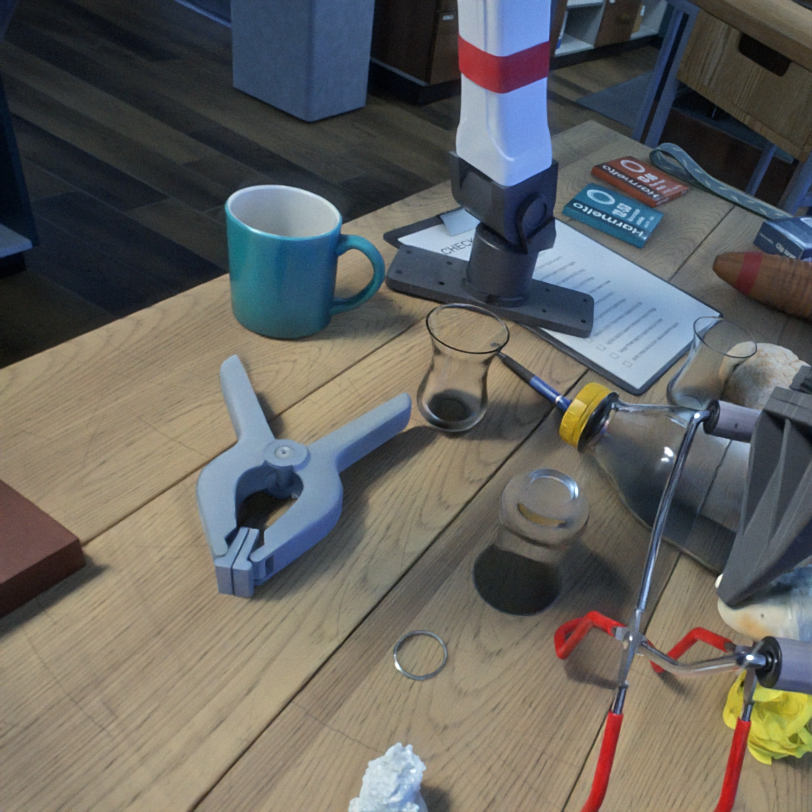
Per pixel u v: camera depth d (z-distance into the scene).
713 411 0.288
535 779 0.366
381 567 0.431
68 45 2.536
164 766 0.320
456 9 2.960
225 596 0.387
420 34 2.937
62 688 0.331
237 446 0.427
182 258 1.840
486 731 0.376
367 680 0.377
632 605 0.468
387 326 0.609
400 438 0.516
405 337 0.605
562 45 4.252
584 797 0.366
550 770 0.371
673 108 2.723
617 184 1.004
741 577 0.264
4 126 1.396
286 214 0.559
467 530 0.472
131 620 0.363
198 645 0.364
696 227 0.989
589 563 0.483
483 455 0.529
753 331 0.809
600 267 0.802
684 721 0.416
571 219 0.886
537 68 0.509
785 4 1.795
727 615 0.274
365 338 0.588
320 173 2.403
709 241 0.966
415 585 0.429
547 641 0.428
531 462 0.539
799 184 1.437
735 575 0.269
